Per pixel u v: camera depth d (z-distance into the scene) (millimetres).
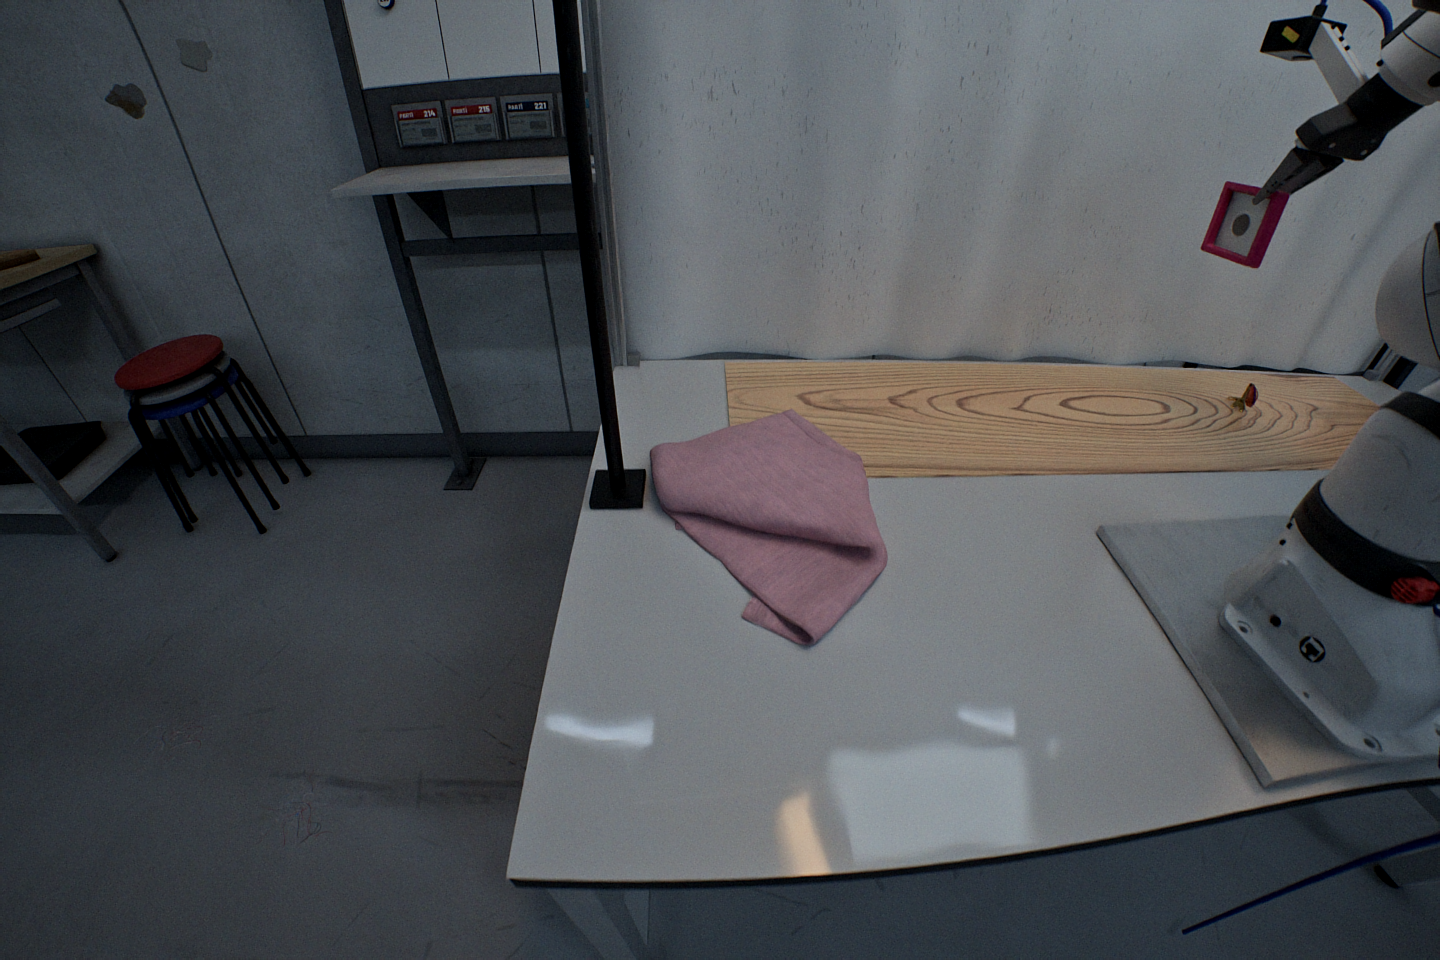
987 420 787
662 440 746
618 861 360
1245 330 912
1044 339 940
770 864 360
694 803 392
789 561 570
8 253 1275
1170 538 584
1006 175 764
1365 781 371
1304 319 901
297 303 1616
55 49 1148
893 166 753
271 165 1365
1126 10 621
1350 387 916
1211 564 551
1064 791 390
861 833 375
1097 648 491
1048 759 411
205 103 1252
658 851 366
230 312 1618
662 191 763
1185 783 386
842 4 633
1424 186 756
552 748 423
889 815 384
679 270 837
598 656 490
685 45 657
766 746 427
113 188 1356
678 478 625
